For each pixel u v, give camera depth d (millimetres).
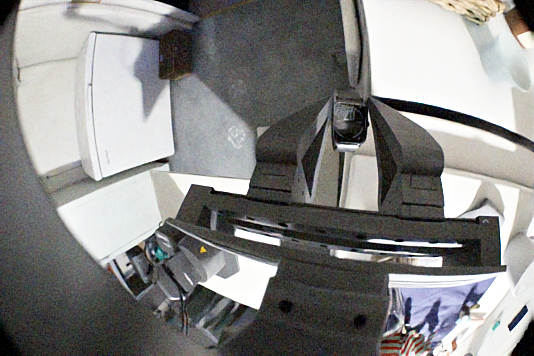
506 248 96
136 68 1121
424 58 140
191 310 1837
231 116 1335
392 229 52
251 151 1350
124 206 1318
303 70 1020
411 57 148
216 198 84
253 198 78
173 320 1649
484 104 109
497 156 112
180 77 1412
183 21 1127
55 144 963
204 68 1309
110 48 853
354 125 111
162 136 1518
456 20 87
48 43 430
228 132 1388
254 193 78
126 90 1100
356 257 236
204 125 1470
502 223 100
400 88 170
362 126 109
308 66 998
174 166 1800
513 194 88
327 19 838
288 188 73
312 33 912
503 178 110
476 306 123
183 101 1500
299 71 1032
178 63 1229
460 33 93
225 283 526
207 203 84
